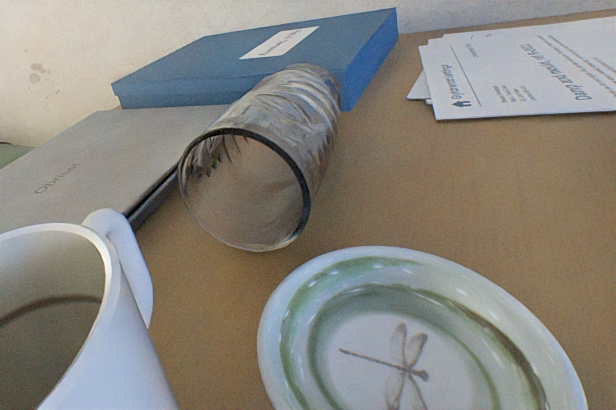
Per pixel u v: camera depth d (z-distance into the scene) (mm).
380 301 160
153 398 96
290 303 162
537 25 428
